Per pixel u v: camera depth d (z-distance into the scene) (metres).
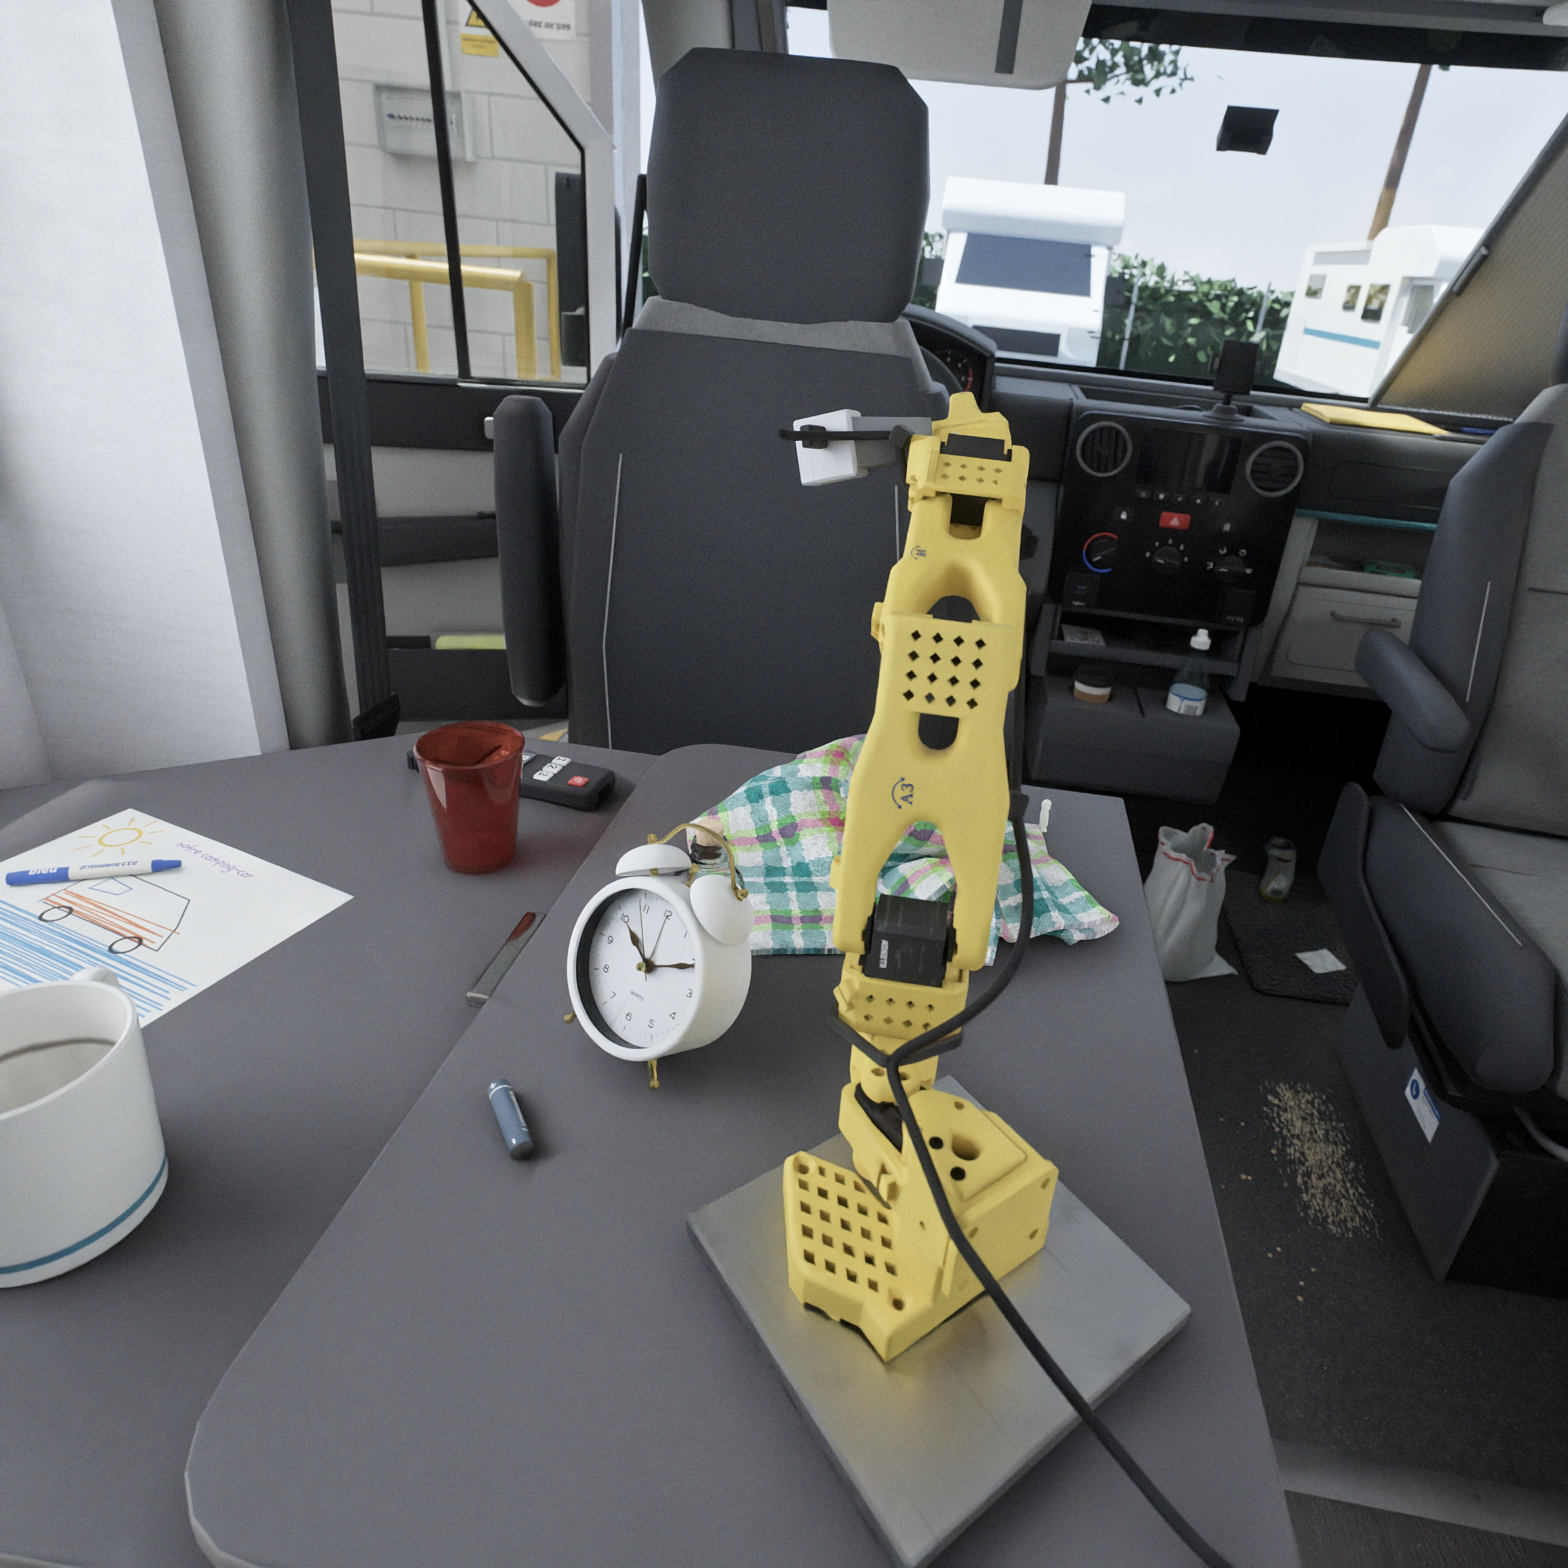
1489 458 1.356
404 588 1.777
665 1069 0.499
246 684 0.802
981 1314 0.386
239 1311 0.391
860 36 1.346
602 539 0.969
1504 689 1.348
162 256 0.670
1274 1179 1.392
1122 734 1.816
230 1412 0.341
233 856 0.655
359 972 0.568
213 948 0.574
